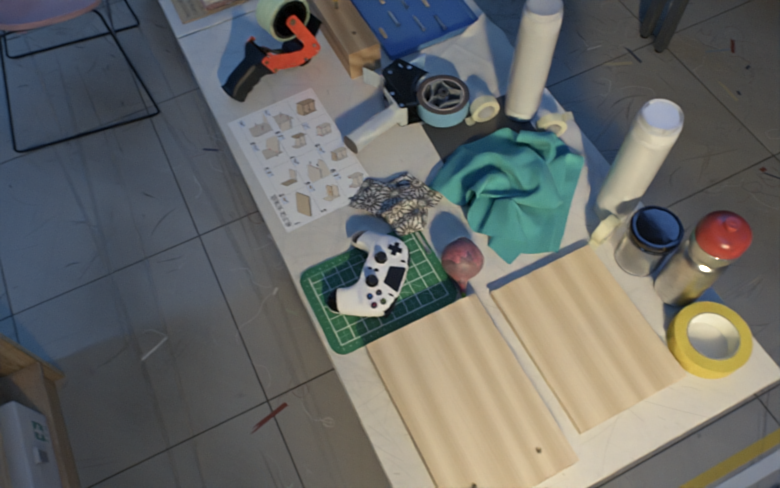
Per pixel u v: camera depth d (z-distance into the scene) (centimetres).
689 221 203.1
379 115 125.3
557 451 93.9
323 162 126.1
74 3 194.5
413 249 115.8
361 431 175.9
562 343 105.0
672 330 103.9
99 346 190.6
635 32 242.5
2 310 197.5
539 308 108.1
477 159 120.0
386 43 140.2
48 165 223.3
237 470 172.3
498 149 125.4
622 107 225.8
